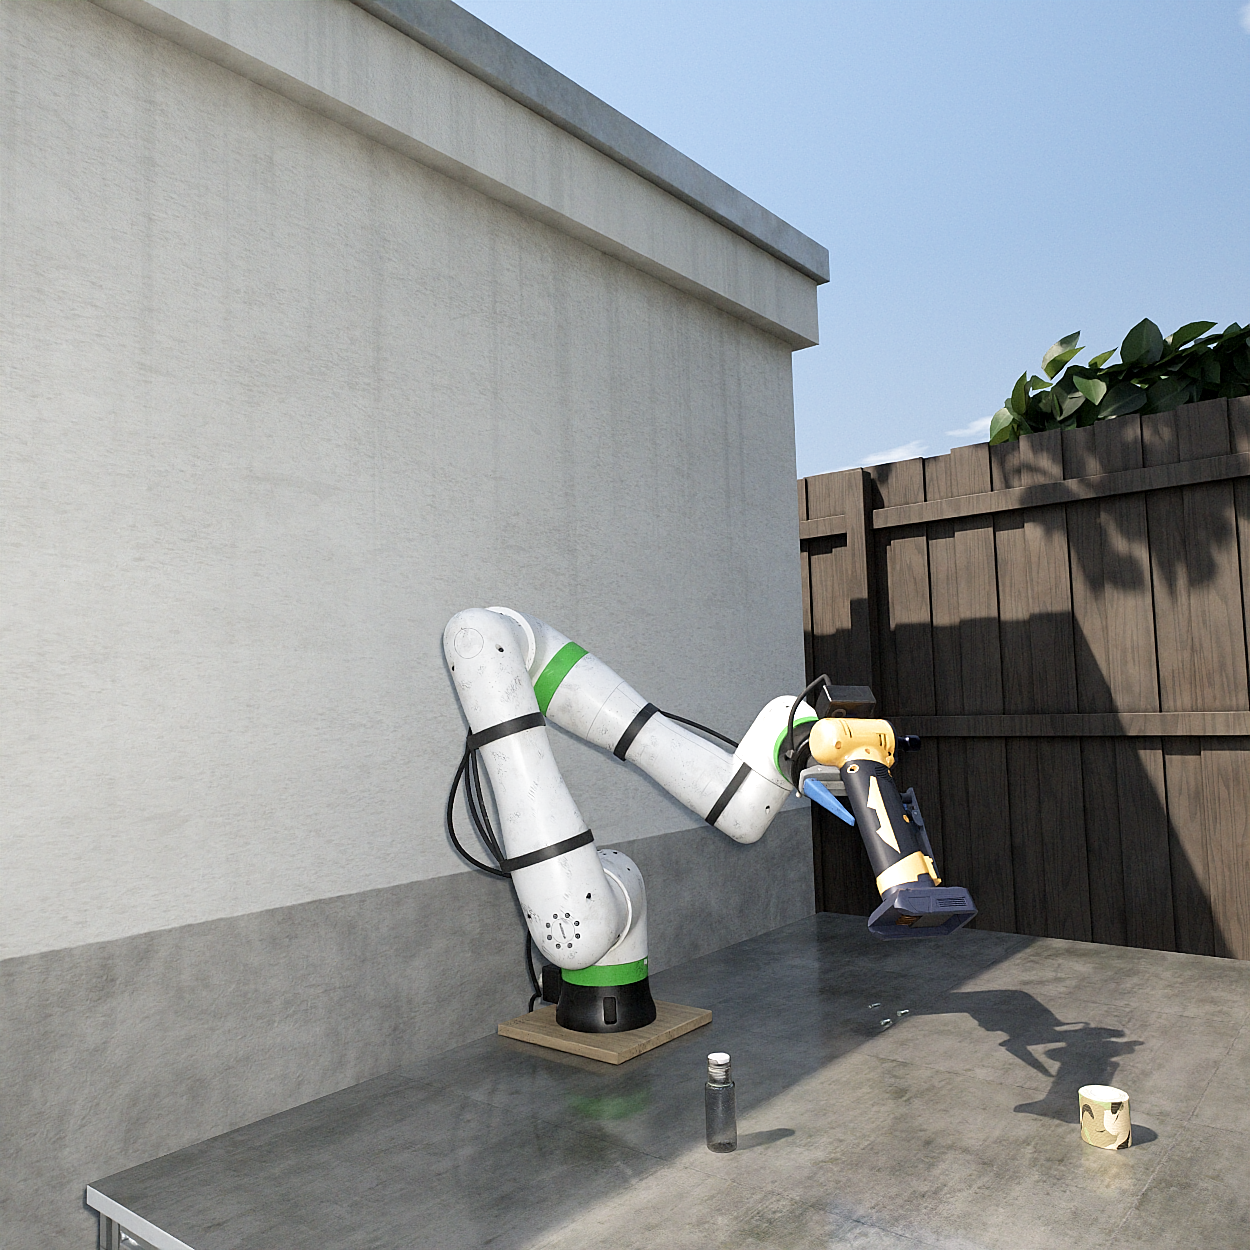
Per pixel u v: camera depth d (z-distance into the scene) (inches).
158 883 58.22
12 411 54.04
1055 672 132.33
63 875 54.39
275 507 65.64
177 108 62.38
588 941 53.54
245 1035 61.60
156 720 58.78
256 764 63.38
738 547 107.17
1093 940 128.63
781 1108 49.34
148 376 59.83
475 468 79.24
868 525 148.20
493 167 79.71
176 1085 58.21
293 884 64.76
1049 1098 49.59
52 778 54.30
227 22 62.76
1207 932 120.62
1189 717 120.99
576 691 61.65
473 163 78.07
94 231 58.00
